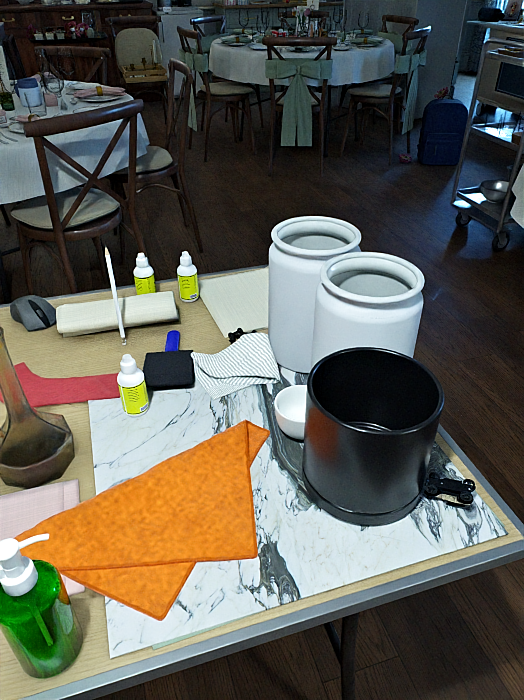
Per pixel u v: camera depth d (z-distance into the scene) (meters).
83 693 0.503
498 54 2.617
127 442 0.755
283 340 0.851
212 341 0.956
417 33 3.682
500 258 2.874
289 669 1.228
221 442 0.728
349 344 0.686
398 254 2.919
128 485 0.669
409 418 0.688
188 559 0.600
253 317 1.010
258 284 1.112
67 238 2.086
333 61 3.724
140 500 0.657
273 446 0.747
